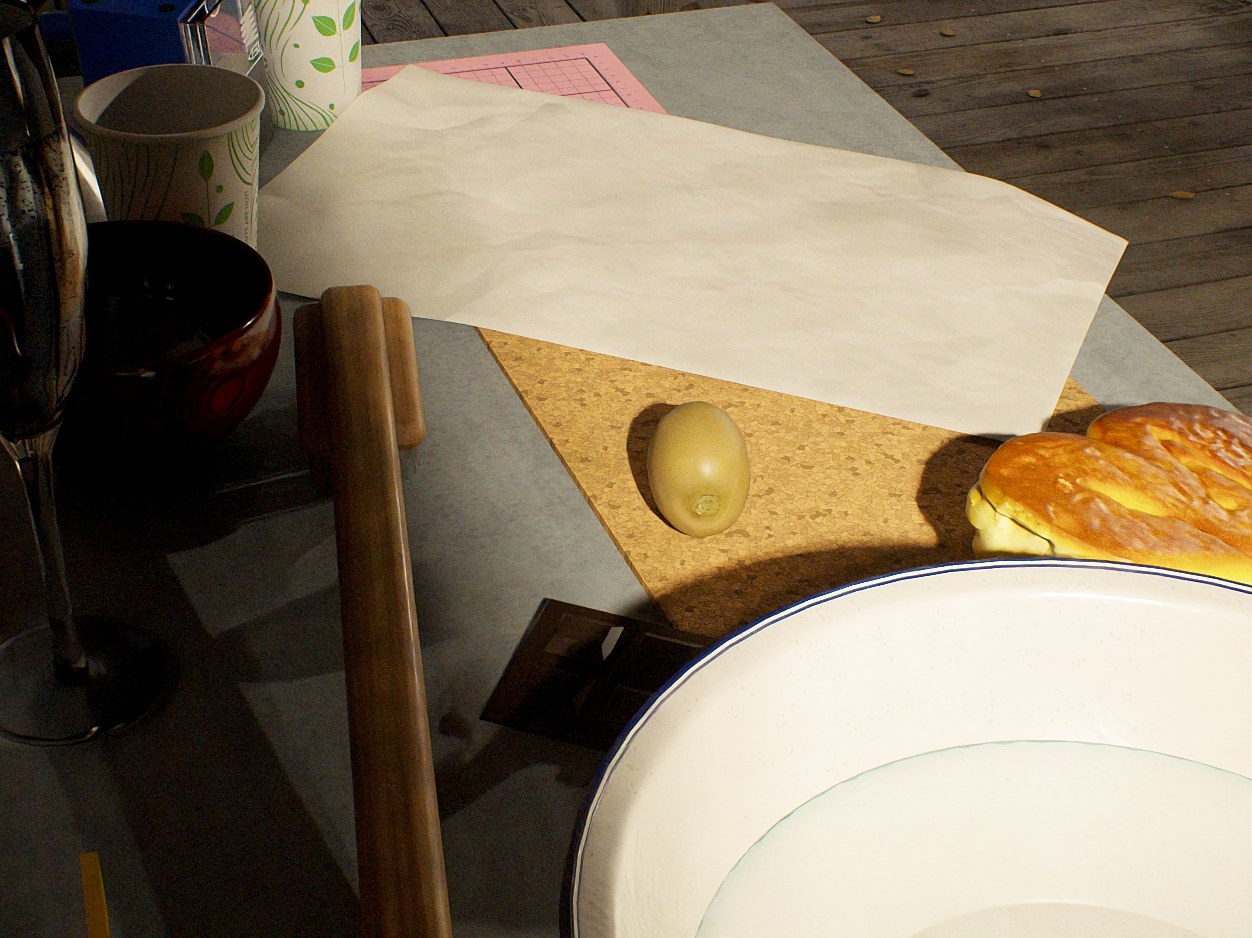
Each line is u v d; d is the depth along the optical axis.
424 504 0.769
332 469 0.733
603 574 0.733
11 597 0.714
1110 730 0.579
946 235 0.966
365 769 0.609
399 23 3.804
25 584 0.720
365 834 0.589
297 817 0.622
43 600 0.713
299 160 1.027
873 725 0.568
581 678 0.667
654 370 0.852
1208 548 0.660
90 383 0.704
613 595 0.723
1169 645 0.570
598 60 1.154
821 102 1.114
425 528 0.756
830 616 0.555
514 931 0.583
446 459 0.797
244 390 0.742
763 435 0.809
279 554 0.739
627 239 0.956
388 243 0.950
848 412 0.826
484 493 0.777
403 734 0.621
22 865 0.602
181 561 0.734
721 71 1.150
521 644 0.697
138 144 0.796
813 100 1.116
